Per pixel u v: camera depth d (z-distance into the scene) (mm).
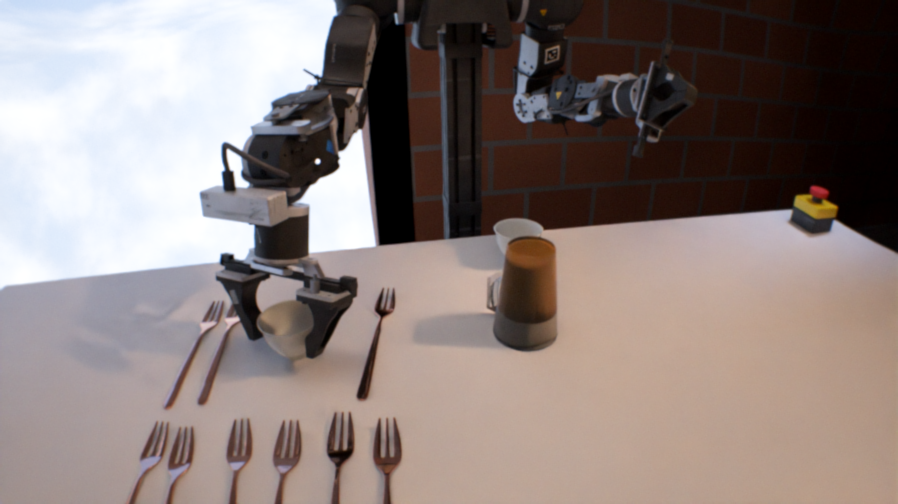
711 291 609
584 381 472
